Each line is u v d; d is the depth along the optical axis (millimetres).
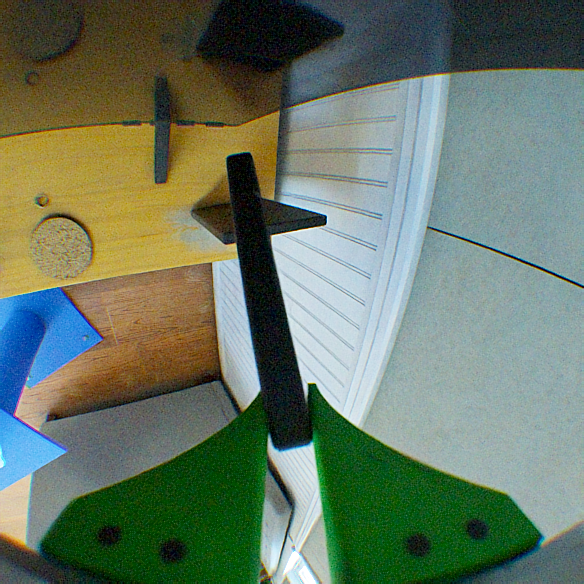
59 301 770
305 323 514
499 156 176
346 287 391
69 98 127
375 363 341
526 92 136
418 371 304
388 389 355
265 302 91
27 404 820
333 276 414
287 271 539
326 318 450
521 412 191
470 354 240
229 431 68
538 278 170
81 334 863
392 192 279
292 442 75
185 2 56
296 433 76
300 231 471
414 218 252
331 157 360
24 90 91
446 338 264
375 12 59
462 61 76
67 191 288
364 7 57
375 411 385
